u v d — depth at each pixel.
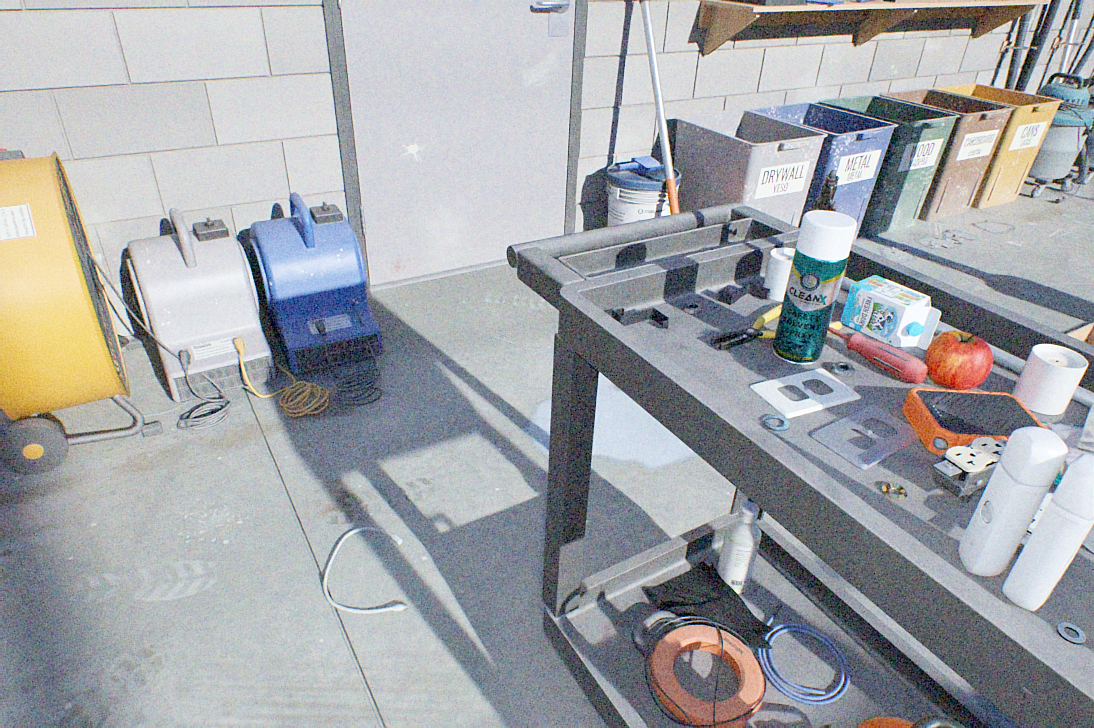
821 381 0.884
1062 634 0.570
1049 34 4.458
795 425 0.803
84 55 2.036
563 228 3.197
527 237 3.119
